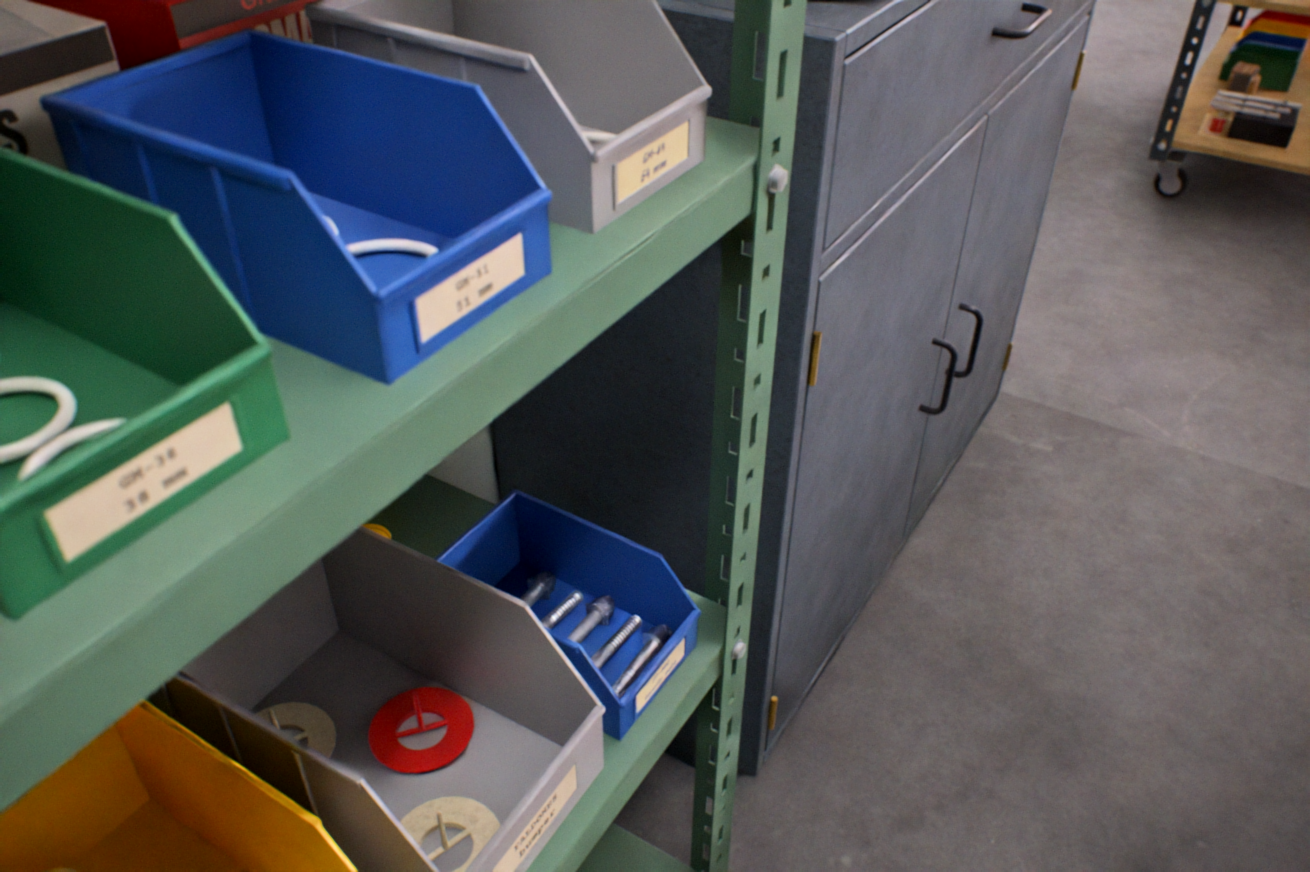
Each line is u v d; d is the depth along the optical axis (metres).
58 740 0.299
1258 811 1.263
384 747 0.713
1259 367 2.006
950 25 0.923
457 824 0.671
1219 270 2.300
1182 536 1.637
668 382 0.970
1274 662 1.443
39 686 0.288
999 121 1.186
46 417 0.376
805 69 0.744
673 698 0.760
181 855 0.658
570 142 0.473
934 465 1.528
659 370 0.968
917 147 0.958
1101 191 2.606
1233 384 1.961
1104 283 2.250
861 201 0.875
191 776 0.612
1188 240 2.408
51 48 0.460
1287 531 1.649
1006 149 1.260
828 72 0.736
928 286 1.158
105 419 0.375
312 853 0.564
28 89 0.458
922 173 1.001
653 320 0.940
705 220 0.539
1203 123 2.549
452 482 1.120
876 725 1.354
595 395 1.030
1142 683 1.412
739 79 0.590
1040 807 1.264
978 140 1.135
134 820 0.677
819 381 0.938
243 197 0.384
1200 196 2.590
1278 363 2.018
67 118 0.414
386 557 0.711
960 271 1.265
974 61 1.023
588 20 0.553
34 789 0.609
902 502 1.420
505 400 0.437
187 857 0.657
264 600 0.353
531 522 0.827
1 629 0.301
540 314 0.439
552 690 0.692
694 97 0.526
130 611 0.307
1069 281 2.255
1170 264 2.319
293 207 0.372
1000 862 1.208
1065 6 1.278
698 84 0.538
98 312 0.396
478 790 0.697
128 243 0.358
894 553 1.490
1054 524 1.656
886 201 0.935
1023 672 1.425
